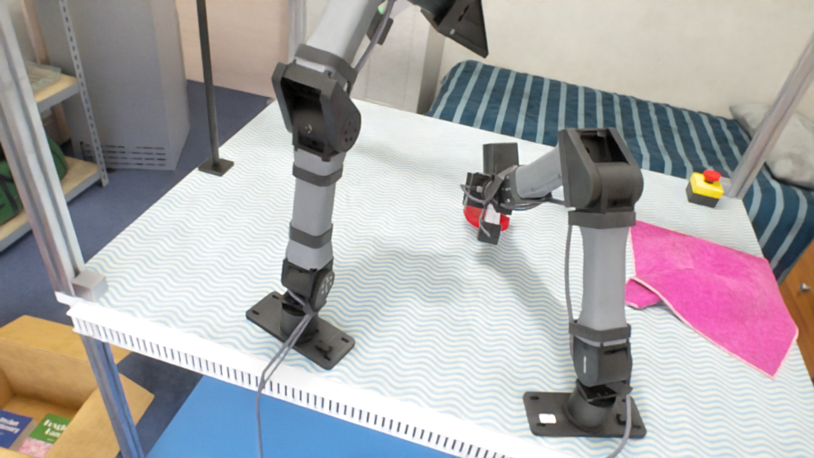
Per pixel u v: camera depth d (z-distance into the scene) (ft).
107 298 3.121
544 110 8.583
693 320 3.556
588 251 2.617
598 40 9.759
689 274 3.633
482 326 3.326
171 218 3.734
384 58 8.945
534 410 2.862
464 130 5.291
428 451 4.941
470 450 2.778
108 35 7.593
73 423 4.566
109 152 8.769
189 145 9.731
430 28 8.577
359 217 4.011
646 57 9.723
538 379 3.067
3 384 5.418
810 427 3.043
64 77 7.486
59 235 2.861
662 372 3.222
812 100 9.451
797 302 7.082
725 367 3.316
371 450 4.878
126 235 3.546
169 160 8.896
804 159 7.560
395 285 3.506
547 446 2.746
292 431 4.923
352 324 3.207
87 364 5.039
